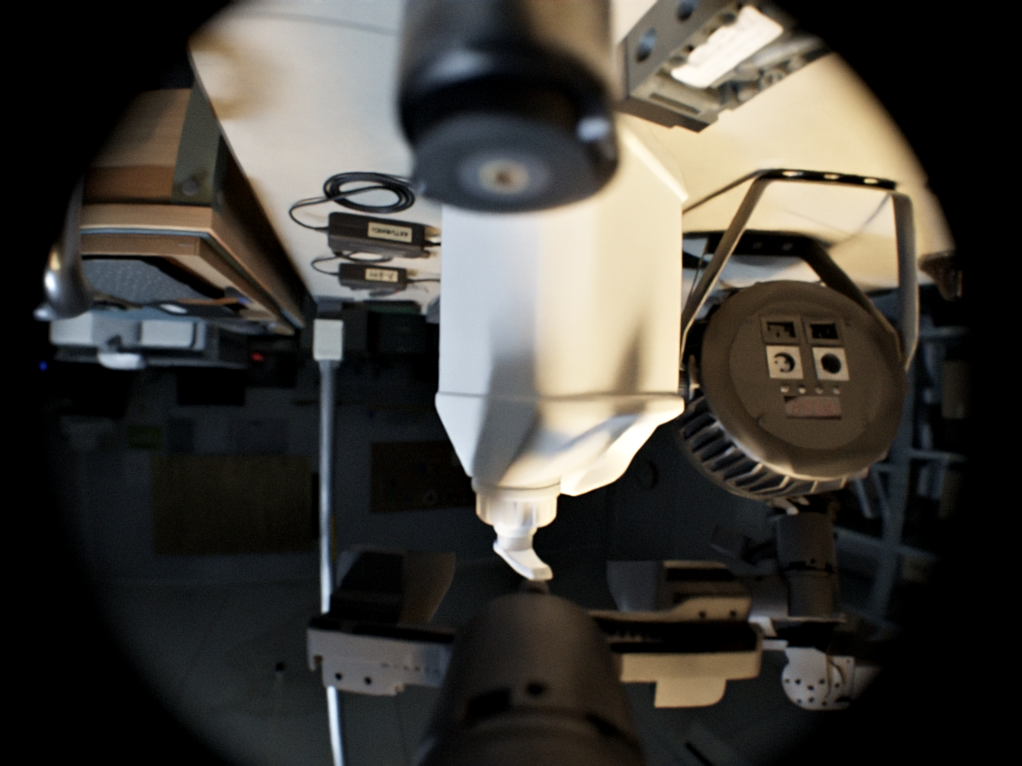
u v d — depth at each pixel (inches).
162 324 33.52
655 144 9.11
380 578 6.46
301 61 7.01
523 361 7.43
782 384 11.87
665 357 9.81
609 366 7.78
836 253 16.26
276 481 128.20
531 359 7.30
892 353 11.57
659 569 6.48
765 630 14.59
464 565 152.21
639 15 5.88
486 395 8.06
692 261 19.22
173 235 10.99
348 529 137.98
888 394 11.22
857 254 16.04
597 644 4.61
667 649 5.71
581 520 168.74
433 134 2.50
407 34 2.48
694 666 5.33
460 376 8.60
